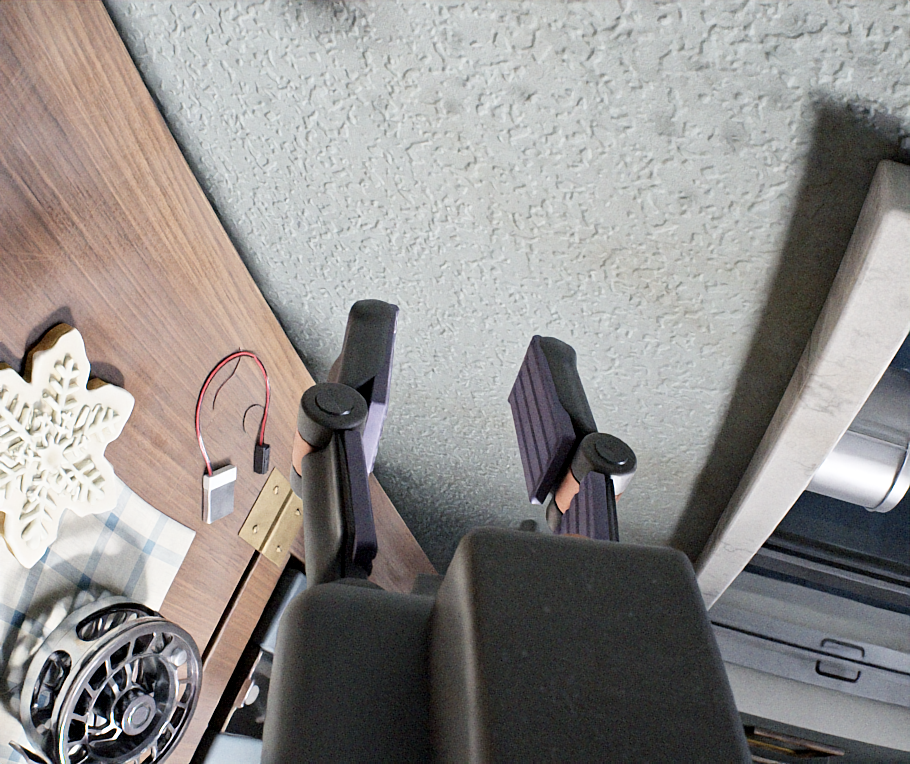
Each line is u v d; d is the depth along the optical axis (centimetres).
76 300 20.7
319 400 13.6
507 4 19.1
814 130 18.1
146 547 27.1
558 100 21.8
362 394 14.9
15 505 18.9
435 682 7.4
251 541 35.2
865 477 29.2
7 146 16.1
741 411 33.0
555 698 5.9
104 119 19.4
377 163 28.5
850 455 29.1
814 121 17.8
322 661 7.8
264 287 43.1
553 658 6.3
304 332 46.5
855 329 20.7
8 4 14.1
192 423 28.5
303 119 27.7
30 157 17.1
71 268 20.1
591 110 21.6
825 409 25.1
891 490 28.6
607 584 7.3
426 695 7.8
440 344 40.2
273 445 35.3
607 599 7.1
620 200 24.7
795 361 27.8
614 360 34.1
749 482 33.6
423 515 74.3
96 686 20.7
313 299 41.8
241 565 34.9
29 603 21.0
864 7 13.8
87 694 20.5
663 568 7.7
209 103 28.9
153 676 25.5
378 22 21.6
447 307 36.4
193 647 25.6
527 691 5.9
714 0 16.0
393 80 23.9
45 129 17.3
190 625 31.5
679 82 19.1
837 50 15.4
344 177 30.2
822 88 16.7
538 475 16.1
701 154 21.2
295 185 32.2
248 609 36.5
